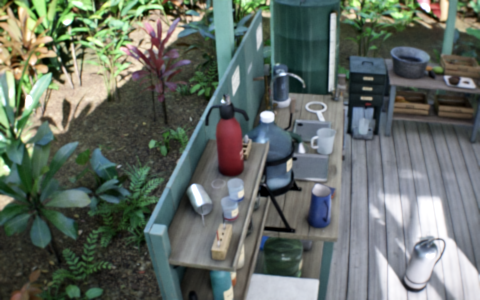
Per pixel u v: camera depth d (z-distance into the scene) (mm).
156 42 4653
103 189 3853
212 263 1430
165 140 4837
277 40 3556
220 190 1733
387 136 4520
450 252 3151
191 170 1808
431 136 4472
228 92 2352
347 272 3119
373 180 3956
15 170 2887
